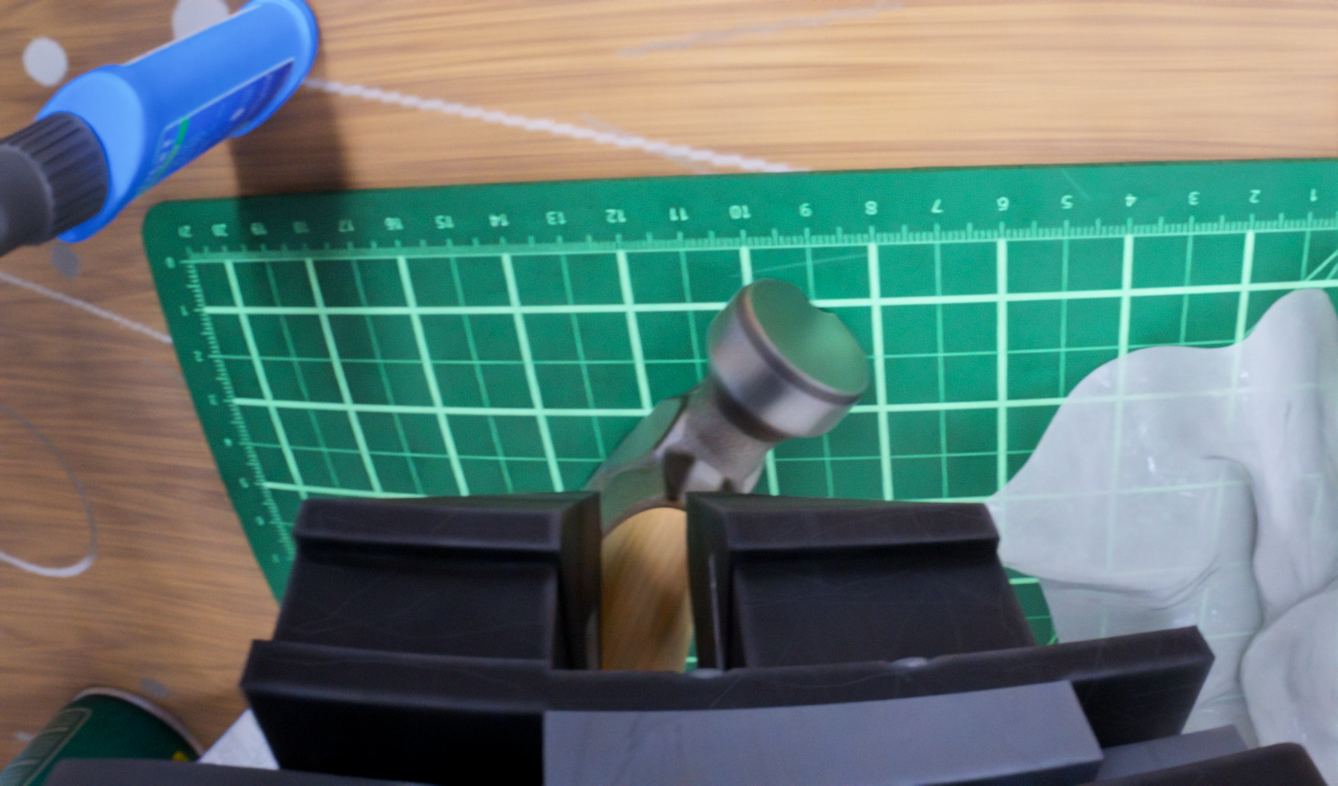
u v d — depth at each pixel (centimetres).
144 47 17.5
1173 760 7.6
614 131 19.3
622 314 20.5
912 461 22.3
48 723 23.4
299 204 19.0
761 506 10.1
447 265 19.8
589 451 21.7
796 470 22.2
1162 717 8.3
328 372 20.5
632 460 19.5
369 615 7.0
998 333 21.2
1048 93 19.7
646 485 18.4
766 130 19.6
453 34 18.3
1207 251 20.9
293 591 6.9
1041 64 19.5
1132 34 19.4
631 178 19.6
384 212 19.2
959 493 22.7
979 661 7.7
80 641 24.1
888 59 19.3
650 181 19.5
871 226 20.2
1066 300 21.1
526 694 6.4
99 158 11.9
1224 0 19.3
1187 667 8.1
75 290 19.5
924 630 8.4
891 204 20.0
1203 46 19.6
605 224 19.7
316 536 7.3
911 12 19.0
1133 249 20.7
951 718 7.1
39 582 23.0
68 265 19.2
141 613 23.6
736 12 18.7
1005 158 20.2
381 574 7.4
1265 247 21.0
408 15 18.1
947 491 22.7
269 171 19.0
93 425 21.0
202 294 19.5
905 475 22.4
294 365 20.4
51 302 19.5
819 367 18.5
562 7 18.4
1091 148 20.2
